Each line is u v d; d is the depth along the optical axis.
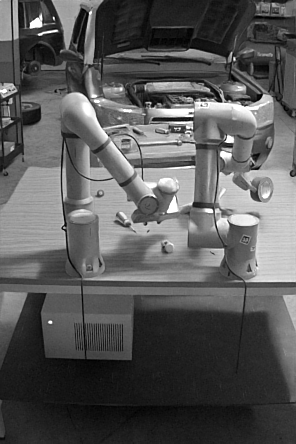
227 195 2.931
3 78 6.203
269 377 2.586
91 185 3.036
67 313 2.602
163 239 2.443
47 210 2.715
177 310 3.122
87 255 2.109
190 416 2.666
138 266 2.219
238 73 5.847
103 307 2.655
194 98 5.915
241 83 5.683
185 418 2.653
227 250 2.138
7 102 6.237
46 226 2.546
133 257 2.287
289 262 2.261
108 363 2.679
